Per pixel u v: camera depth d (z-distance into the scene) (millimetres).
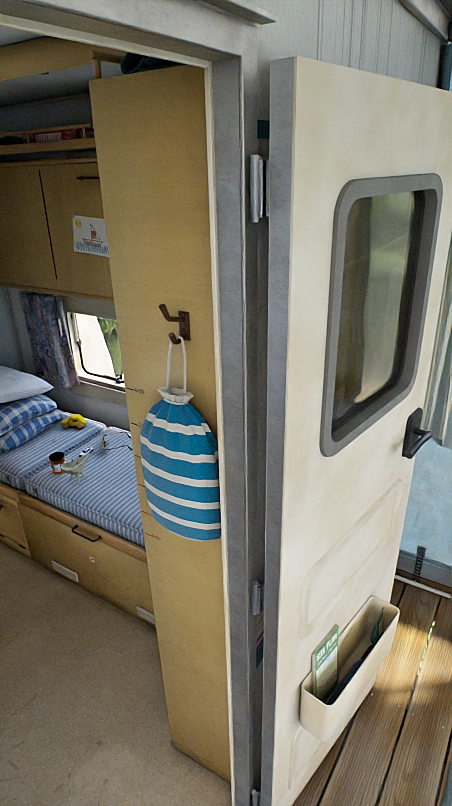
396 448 1178
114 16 403
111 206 850
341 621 1237
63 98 2054
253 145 627
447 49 1336
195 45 501
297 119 581
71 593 2163
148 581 1880
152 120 745
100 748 1570
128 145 784
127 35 449
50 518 2092
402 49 1071
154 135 753
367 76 665
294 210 626
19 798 1438
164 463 921
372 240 1165
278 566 894
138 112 752
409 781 1453
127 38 460
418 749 1535
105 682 1780
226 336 735
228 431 807
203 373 888
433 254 1000
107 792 1452
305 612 1019
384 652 1314
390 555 1403
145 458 963
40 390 2433
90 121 2041
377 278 1270
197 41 496
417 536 2043
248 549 898
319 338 761
